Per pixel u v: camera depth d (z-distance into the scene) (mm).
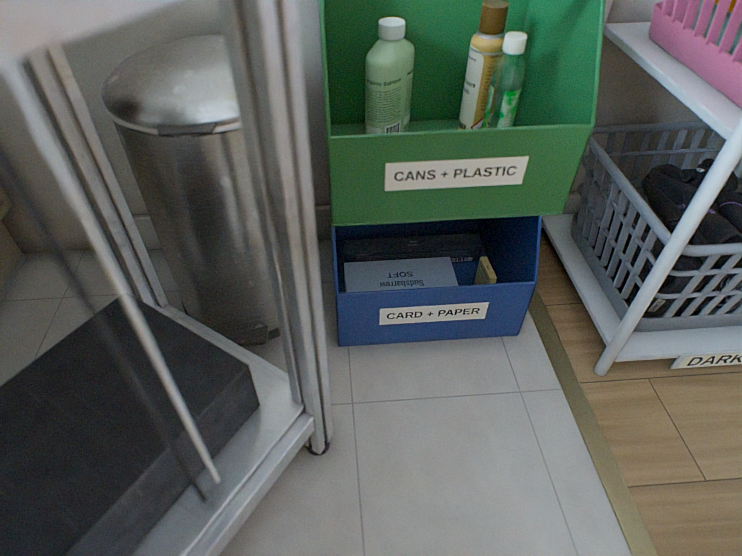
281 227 465
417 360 943
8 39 215
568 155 690
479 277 1008
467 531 729
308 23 856
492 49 772
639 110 1018
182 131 628
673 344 901
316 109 967
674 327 910
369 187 705
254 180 444
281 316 574
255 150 417
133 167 745
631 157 1099
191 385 616
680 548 710
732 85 647
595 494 765
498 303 906
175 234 794
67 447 560
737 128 571
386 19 756
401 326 934
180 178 703
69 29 234
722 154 594
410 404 877
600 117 1023
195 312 947
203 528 594
